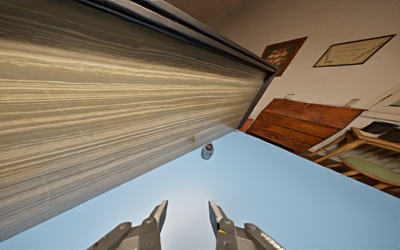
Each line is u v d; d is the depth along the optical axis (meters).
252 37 1.634
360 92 1.038
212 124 0.475
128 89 0.176
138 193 0.317
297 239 0.239
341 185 0.385
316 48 1.167
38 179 0.179
